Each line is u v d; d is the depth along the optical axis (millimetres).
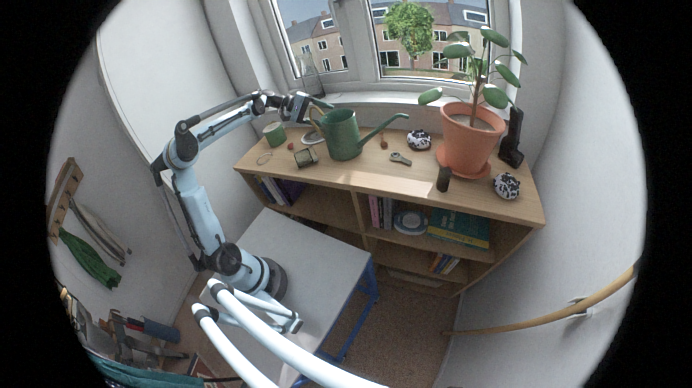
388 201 559
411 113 559
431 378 672
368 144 578
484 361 370
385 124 416
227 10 369
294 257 558
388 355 847
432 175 438
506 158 400
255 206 1060
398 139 567
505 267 543
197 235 290
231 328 416
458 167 408
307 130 740
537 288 291
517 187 318
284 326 328
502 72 188
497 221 559
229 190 866
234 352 107
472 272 698
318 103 538
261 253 589
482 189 376
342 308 443
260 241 624
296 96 499
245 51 546
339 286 473
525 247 431
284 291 478
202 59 499
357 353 892
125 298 607
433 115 528
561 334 112
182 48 379
